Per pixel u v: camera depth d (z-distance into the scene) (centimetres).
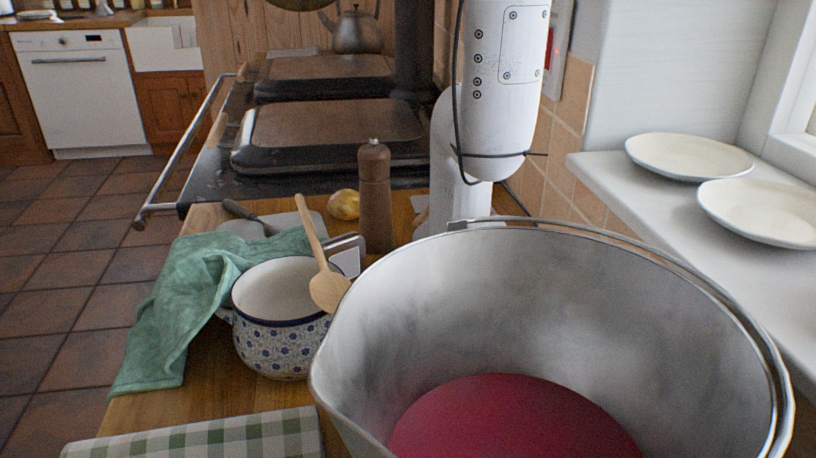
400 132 117.1
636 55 70.2
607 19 67.4
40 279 232.6
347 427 33.7
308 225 70.9
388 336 50.4
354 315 45.0
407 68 144.0
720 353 42.3
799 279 48.6
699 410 43.4
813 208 57.7
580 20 73.3
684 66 72.1
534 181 93.0
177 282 68.8
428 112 139.1
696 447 42.5
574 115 76.2
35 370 185.2
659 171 64.8
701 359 44.3
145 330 65.7
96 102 329.2
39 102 323.6
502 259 54.9
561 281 54.5
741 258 51.6
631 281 50.5
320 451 50.0
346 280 60.8
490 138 52.6
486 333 57.4
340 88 155.9
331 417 35.0
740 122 77.9
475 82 50.1
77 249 254.2
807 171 67.3
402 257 50.4
